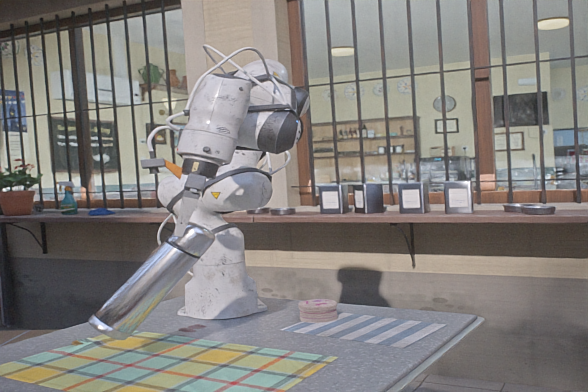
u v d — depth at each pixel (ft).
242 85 3.212
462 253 8.241
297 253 9.345
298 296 9.376
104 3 10.789
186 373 3.044
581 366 7.672
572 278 7.649
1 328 12.248
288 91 3.953
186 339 3.682
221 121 3.160
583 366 7.662
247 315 4.259
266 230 9.558
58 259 11.592
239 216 8.556
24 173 10.905
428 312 4.141
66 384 2.949
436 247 8.391
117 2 10.759
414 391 7.912
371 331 3.698
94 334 3.896
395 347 3.358
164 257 3.106
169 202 4.317
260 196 4.123
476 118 8.159
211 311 4.185
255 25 9.372
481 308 8.169
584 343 7.639
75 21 11.218
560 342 7.762
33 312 11.993
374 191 8.091
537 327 7.872
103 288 11.137
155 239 10.542
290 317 4.151
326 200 8.297
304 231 9.267
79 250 11.350
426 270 8.475
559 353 7.776
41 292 11.856
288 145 3.477
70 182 10.634
